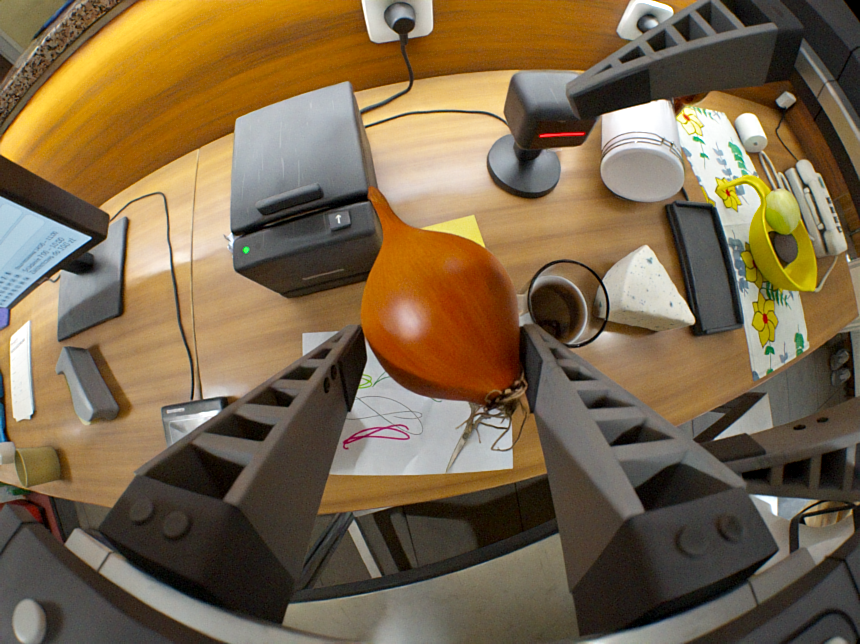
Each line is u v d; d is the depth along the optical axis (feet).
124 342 1.294
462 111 1.332
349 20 0.963
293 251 0.865
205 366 1.256
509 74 1.370
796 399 3.303
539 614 1.377
